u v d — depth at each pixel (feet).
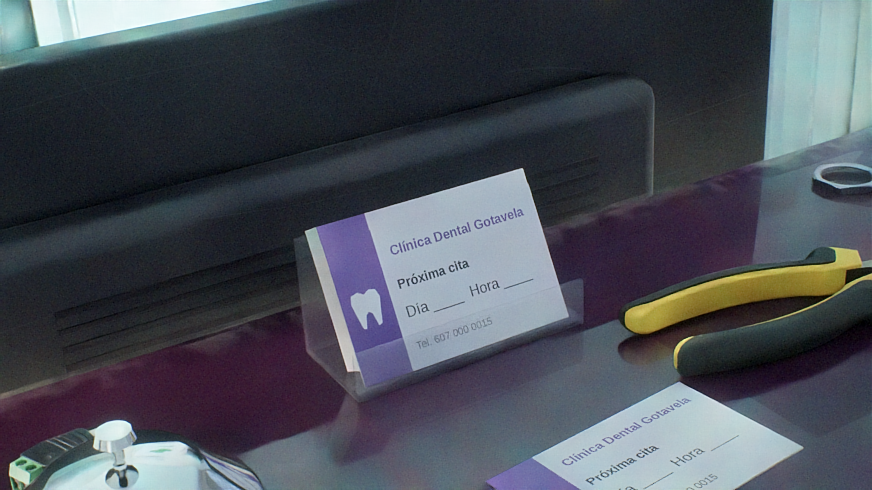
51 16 6.099
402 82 1.924
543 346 1.642
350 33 1.851
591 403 1.519
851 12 8.490
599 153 2.027
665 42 2.153
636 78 2.057
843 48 8.574
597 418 1.491
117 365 1.661
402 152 1.856
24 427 1.543
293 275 1.823
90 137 1.712
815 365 1.565
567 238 1.917
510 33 1.990
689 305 1.661
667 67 2.175
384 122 1.933
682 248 1.866
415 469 1.422
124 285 1.697
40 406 1.583
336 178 1.807
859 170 2.058
